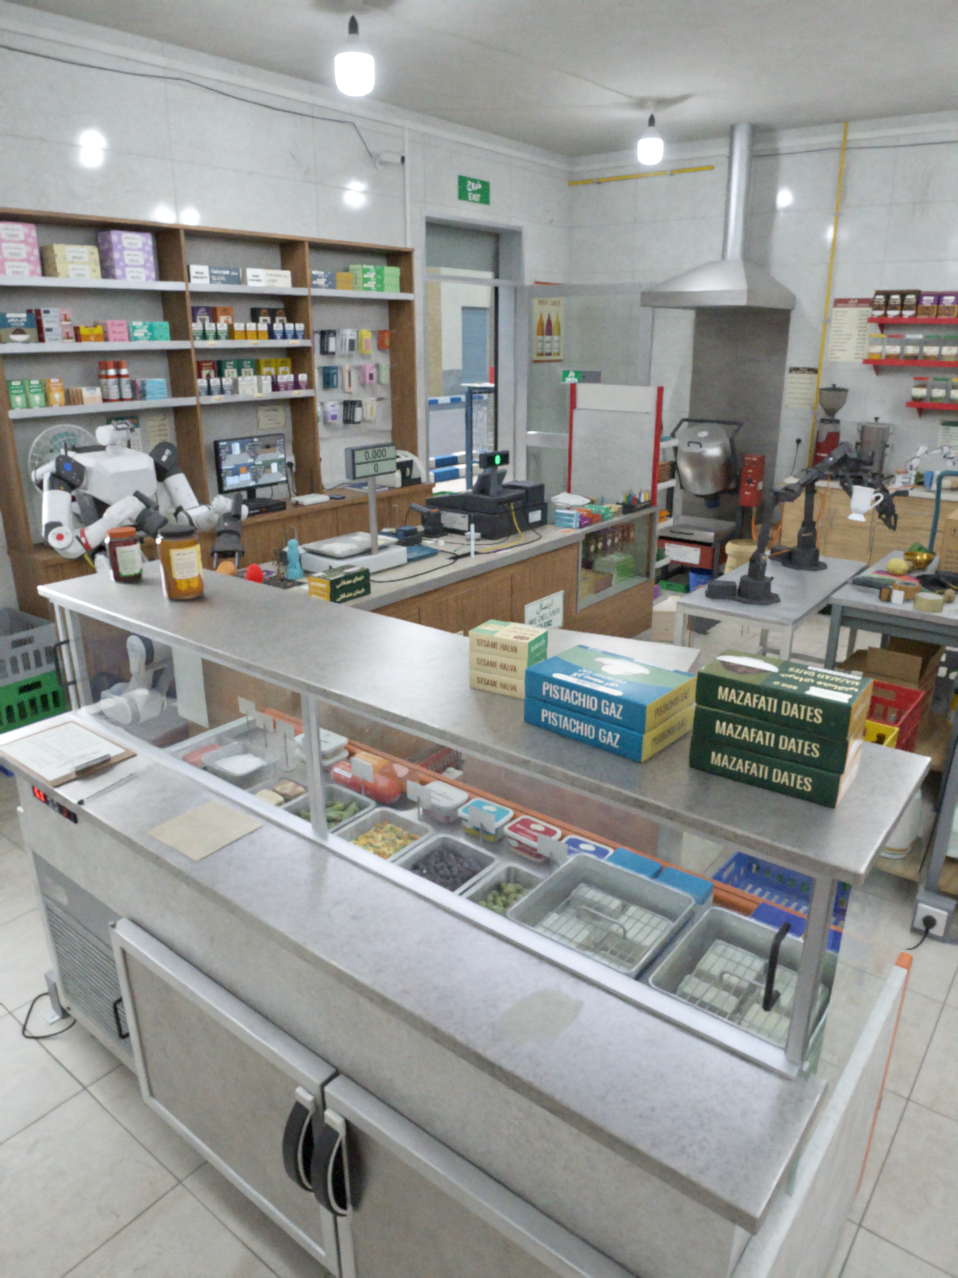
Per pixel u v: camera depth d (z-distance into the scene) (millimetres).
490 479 3760
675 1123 972
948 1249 1678
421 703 1313
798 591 3613
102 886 1798
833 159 5354
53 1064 2133
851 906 2673
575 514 3922
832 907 979
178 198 4057
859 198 5326
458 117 5253
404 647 1550
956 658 3974
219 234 4117
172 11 3461
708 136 5706
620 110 5073
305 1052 1413
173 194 4033
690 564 5913
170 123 3943
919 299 5132
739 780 1079
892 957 1511
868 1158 1883
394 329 5277
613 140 5859
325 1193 1332
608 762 1131
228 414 4524
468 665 1465
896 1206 1771
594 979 1187
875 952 1524
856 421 5699
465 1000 1160
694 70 4281
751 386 6059
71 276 3564
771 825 983
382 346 5226
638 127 5485
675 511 6692
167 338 3952
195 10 3457
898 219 5224
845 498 5342
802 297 5698
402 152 5103
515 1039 1094
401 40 3860
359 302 5072
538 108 4948
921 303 5126
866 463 5445
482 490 3772
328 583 2769
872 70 4209
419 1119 1283
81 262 3585
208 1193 1807
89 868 1816
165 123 3924
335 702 1379
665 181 6048
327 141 4661
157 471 3350
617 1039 1093
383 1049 1291
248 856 1484
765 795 1048
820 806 1022
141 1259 1666
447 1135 1248
